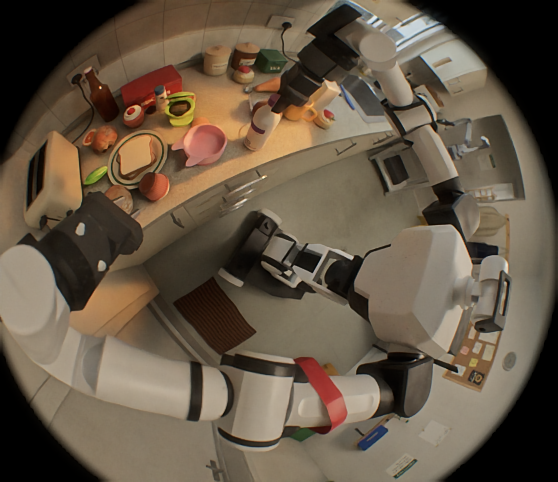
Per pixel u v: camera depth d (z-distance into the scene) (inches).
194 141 15.78
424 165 11.48
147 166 13.97
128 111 10.86
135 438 9.29
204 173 17.34
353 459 27.37
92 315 15.73
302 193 60.64
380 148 76.67
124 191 13.03
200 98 16.17
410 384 6.62
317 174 62.57
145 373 3.79
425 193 96.12
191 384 4.72
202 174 17.28
